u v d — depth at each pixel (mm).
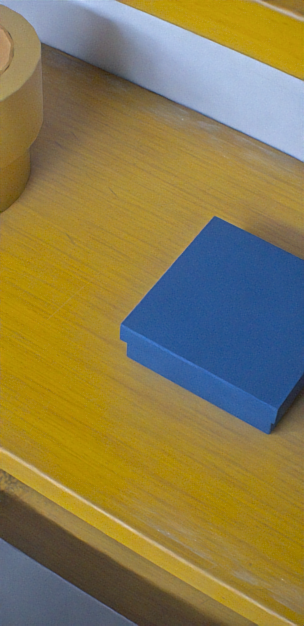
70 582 1044
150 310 618
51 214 705
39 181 723
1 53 678
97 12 763
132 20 748
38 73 648
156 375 630
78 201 712
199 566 557
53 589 964
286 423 610
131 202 712
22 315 656
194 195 716
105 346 642
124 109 766
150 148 742
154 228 698
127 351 631
